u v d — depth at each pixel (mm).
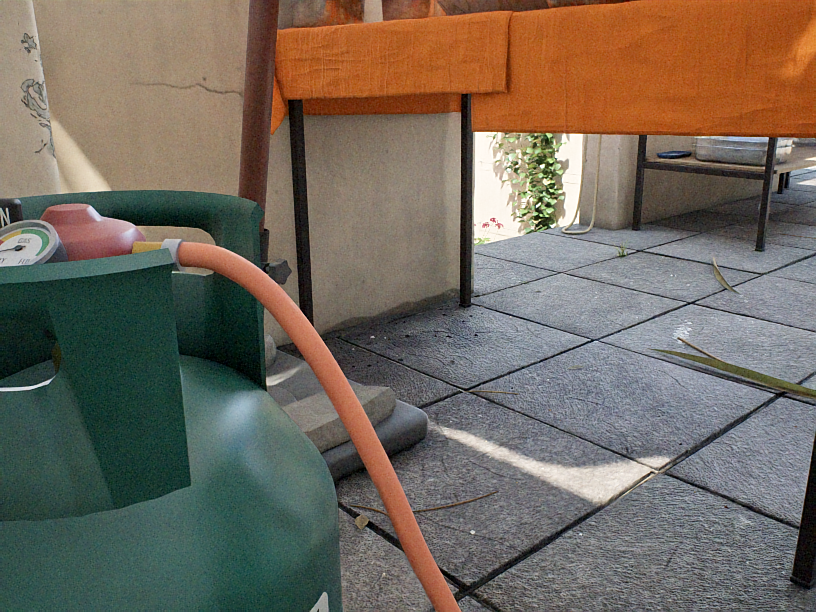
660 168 3081
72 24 1440
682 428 1468
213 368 536
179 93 1607
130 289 376
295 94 1645
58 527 393
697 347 1874
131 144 1564
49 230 419
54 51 1430
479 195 5708
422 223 2152
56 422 379
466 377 1724
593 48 1060
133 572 396
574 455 1371
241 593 420
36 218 551
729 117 932
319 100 1814
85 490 394
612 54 1038
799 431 1449
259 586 429
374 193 2013
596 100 1072
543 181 5048
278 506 461
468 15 1229
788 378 1697
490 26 1192
